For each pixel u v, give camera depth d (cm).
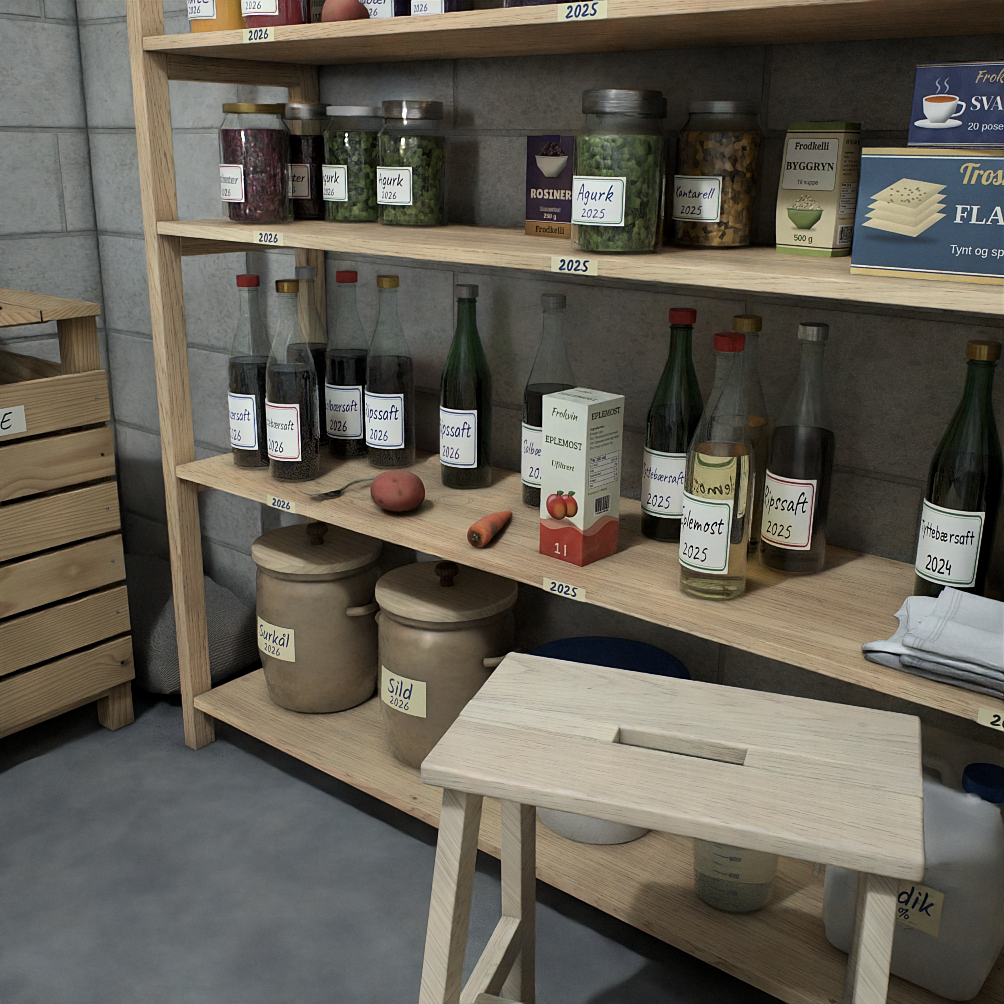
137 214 221.2
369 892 154.2
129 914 149.2
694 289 148.5
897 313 132.4
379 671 166.0
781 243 126.7
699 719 99.2
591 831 147.7
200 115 202.6
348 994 135.7
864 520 140.5
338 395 176.0
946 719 139.6
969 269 100.4
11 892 153.2
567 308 161.6
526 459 154.2
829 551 141.3
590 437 130.4
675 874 142.8
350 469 174.0
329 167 163.7
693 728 97.6
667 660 154.0
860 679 109.5
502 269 167.6
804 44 131.9
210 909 150.4
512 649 162.8
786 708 101.4
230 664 209.1
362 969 139.8
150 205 163.3
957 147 98.3
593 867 143.9
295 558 174.9
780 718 99.6
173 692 202.3
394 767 166.4
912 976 123.7
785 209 125.2
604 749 94.0
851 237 133.5
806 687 151.1
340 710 182.2
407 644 158.7
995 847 115.0
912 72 125.1
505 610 161.1
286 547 179.6
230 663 209.1
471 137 165.6
